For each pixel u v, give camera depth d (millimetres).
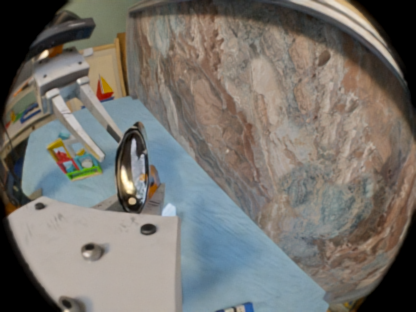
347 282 212
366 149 154
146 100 757
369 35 51
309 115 216
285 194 325
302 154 256
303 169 265
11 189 131
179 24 331
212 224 436
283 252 407
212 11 242
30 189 286
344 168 197
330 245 259
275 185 339
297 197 300
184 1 270
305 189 277
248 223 464
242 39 238
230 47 266
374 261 138
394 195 112
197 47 331
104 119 152
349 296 172
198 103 431
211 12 245
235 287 314
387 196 128
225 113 367
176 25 341
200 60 346
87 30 104
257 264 370
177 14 314
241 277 336
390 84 75
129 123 677
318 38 141
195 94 423
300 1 101
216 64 316
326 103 185
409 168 73
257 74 256
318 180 247
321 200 254
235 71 289
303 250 336
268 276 345
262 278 340
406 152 79
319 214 266
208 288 302
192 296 279
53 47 74
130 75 749
